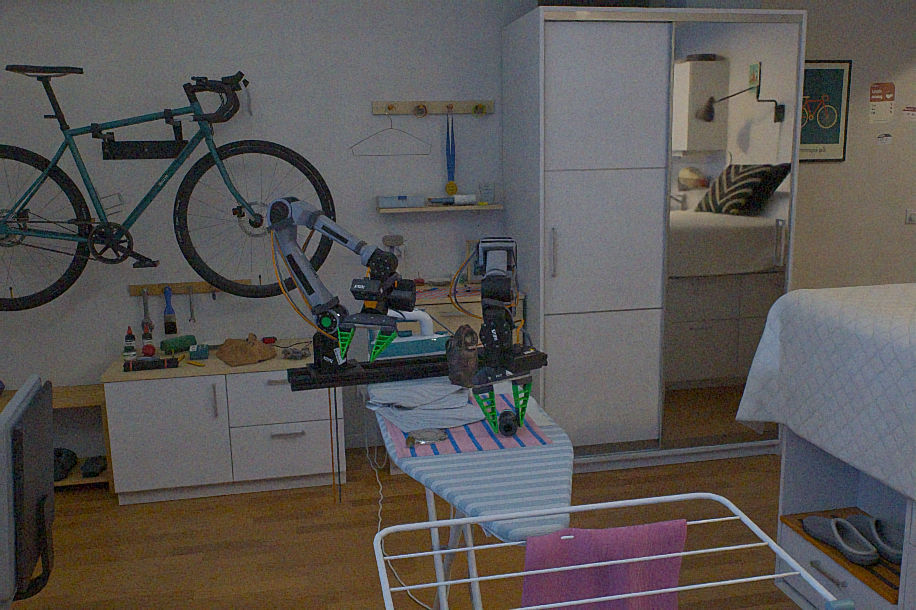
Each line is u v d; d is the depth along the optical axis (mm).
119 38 3525
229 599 2698
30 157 3289
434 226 3948
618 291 3572
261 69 3663
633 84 3418
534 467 1438
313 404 3472
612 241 3525
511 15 3841
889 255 4482
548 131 3382
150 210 3676
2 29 3431
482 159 3936
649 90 3437
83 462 3736
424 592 2716
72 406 3472
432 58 3804
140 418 3338
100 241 3383
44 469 2060
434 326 3573
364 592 2724
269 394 3427
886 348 2073
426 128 3856
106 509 3408
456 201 3796
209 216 3731
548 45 3318
